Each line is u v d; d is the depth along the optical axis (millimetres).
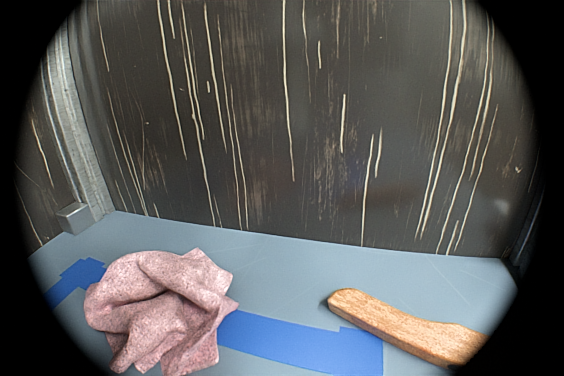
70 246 292
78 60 278
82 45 267
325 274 240
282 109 234
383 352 161
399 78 194
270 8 198
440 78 184
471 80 177
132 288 177
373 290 217
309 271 245
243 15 206
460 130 195
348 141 229
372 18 180
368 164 233
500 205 209
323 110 223
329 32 194
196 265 196
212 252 280
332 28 192
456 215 227
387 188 237
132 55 254
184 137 280
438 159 211
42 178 291
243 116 248
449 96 187
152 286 189
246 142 260
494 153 193
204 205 317
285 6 194
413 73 189
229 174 284
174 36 232
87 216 333
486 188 208
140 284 181
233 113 250
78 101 304
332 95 215
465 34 164
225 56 227
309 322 191
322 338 177
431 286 213
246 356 166
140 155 313
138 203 356
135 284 179
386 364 152
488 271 217
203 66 237
